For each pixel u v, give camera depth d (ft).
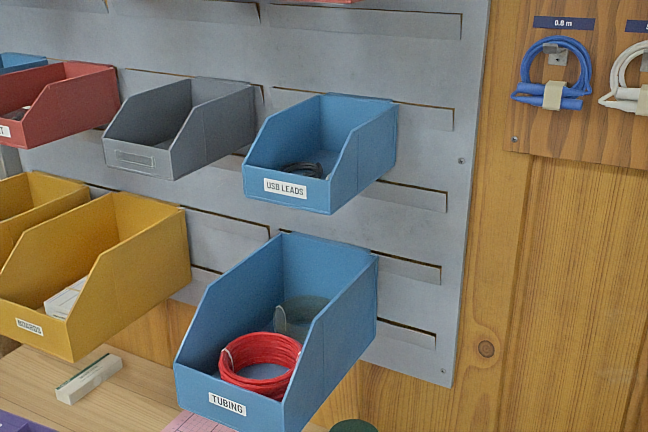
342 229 2.771
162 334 3.729
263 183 2.145
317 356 2.332
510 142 2.259
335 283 2.845
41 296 3.085
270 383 2.326
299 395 2.261
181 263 3.212
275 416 2.204
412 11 2.311
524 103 2.187
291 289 2.990
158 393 3.588
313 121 2.523
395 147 2.452
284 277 2.982
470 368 2.764
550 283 2.441
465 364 2.769
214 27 2.706
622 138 2.079
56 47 3.213
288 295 3.014
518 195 2.373
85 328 2.727
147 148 2.350
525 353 2.618
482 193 2.438
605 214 2.247
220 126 2.533
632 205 2.193
